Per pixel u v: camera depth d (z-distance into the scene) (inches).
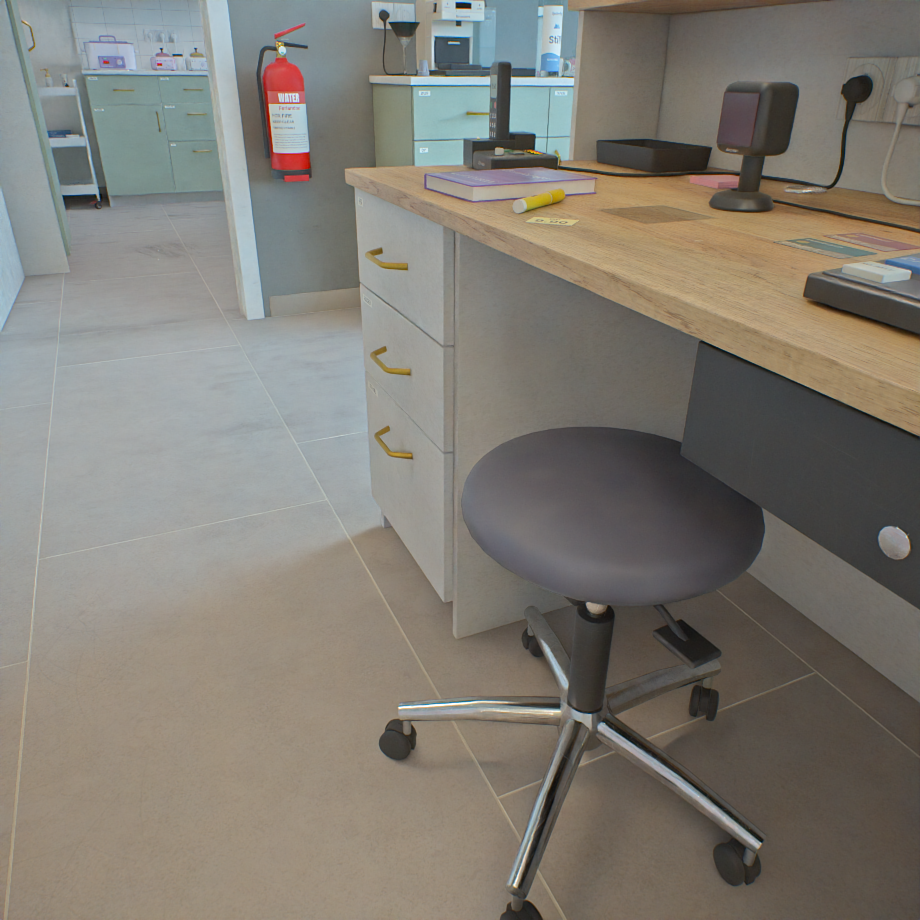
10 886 36.86
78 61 214.34
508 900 36.49
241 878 37.35
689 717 46.99
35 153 136.63
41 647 52.05
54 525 65.91
